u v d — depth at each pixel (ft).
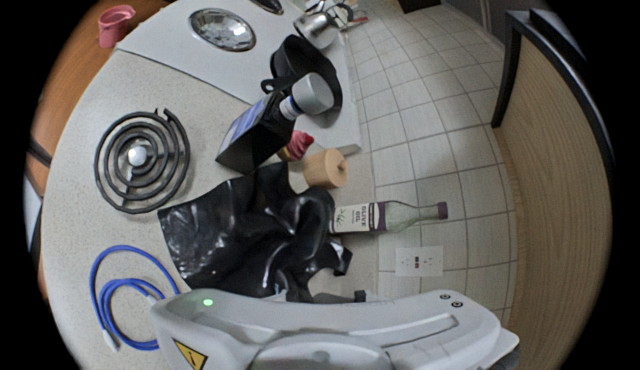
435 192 1.095
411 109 1.321
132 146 0.356
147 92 0.404
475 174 0.900
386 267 1.217
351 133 1.440
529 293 0.346
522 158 0.534
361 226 1.051
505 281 0.575
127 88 0.307
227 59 0.768
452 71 1.050
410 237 1.155
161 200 0.441
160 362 0.229
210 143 0.697
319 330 0.217
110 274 0.229
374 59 1.709
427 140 1.193
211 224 0.573
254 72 0.949
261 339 0.186
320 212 0.904
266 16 1.074
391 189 1.337
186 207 0.564
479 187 0.868
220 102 0.746
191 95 0.604
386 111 1.493
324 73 1.580
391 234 1.258
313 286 1.104
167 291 0.419
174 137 0.495
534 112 0.292
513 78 0.342
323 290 1.179
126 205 0.353
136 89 0.350
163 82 0.464
